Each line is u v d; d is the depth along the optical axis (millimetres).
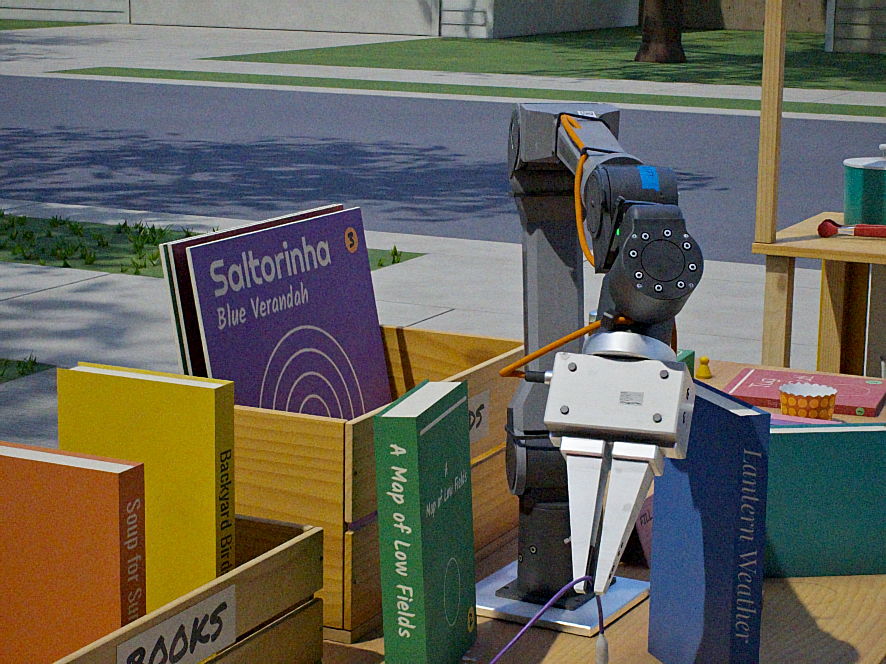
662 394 1380
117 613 1419
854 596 1813
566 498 1748
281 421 1661
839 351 4076
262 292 1814
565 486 1745
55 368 6121
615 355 1400
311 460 1655
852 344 4109
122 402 1542
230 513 1541
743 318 7112
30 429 5369
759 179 3638
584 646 1674
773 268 3671
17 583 1455
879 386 2620
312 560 1570
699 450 1556
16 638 1464
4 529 1451
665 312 1380
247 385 1777
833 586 1841
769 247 3649
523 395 1742
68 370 1559
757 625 1530
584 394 1395
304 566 1559
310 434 1651
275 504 1678
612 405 1386
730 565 1517
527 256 1752
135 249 8364
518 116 1702
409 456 1512
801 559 1862
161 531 1546
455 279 7826
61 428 1572
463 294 7500
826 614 1764
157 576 1555
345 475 1643
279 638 1534
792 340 6733
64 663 1282
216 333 1741
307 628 1574
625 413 1382
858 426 1875
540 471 1732
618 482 1377
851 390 2594
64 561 1432
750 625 1528
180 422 1521
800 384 2475
